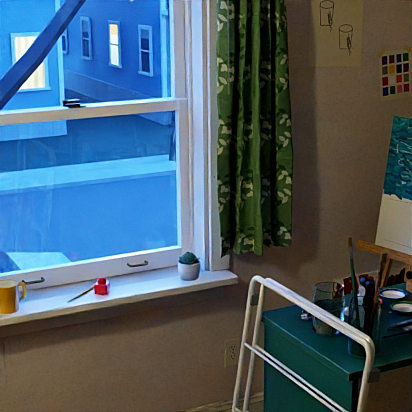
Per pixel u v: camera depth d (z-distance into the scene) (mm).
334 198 3574
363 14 3432
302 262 3578
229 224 3290
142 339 3331
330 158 3520
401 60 3563
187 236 3433
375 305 2172
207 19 3136
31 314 2990
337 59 3422
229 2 3046
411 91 3620
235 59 3157
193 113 3294
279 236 3405
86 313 3183
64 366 3213
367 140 3581
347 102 3494
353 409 2162
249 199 3318
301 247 3558
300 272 3585
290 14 3290
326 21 3364
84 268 3273
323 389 2264
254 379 3608
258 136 3196
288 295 2306
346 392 2169
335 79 3444
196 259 3294
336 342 2302
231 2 3048
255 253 3325
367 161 3605
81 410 3286
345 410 2124
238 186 3271
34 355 3150
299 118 3412
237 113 3212
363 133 3564
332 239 3618
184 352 3428
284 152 3309
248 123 3237
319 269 3624
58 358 3195
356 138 3554
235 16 3120
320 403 2286
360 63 3471
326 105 3454
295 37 3322
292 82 3361
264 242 3392
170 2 3243
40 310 3012
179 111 3295
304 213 3526
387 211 3368
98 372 3281
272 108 3294
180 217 3402
